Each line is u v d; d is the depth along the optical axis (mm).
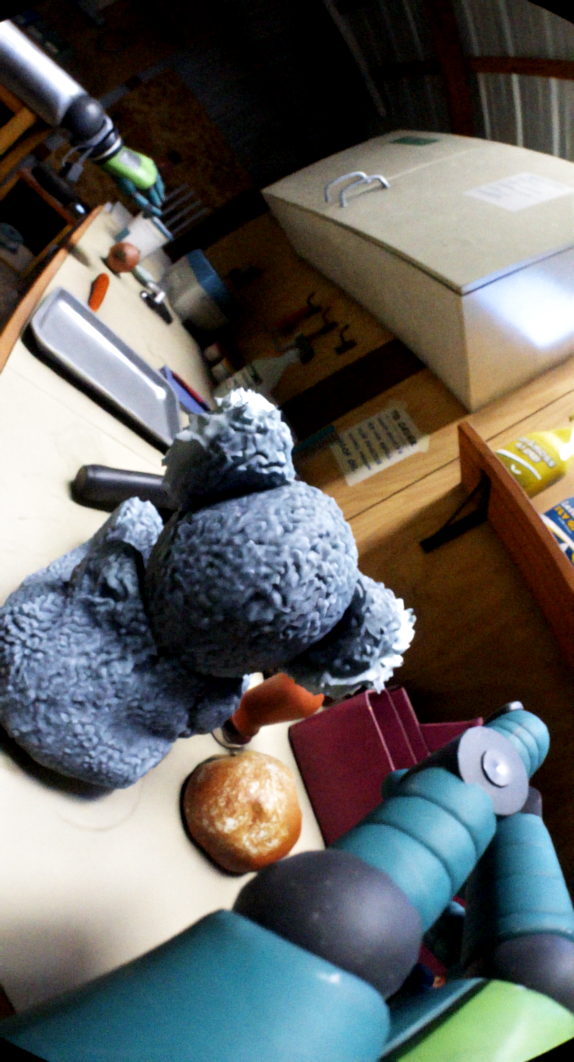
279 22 783
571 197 366
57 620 140
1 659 125
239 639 134
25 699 120
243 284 1291
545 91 479
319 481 788
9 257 1454
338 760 330
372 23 662
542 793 393
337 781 321
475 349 520
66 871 108
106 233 722
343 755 330
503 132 845
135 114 1184
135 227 731
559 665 459
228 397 146
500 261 392
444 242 455
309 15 729
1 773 117
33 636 131
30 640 129
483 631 539
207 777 207
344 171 745
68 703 124
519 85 542
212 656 139
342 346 900
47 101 174
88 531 269
